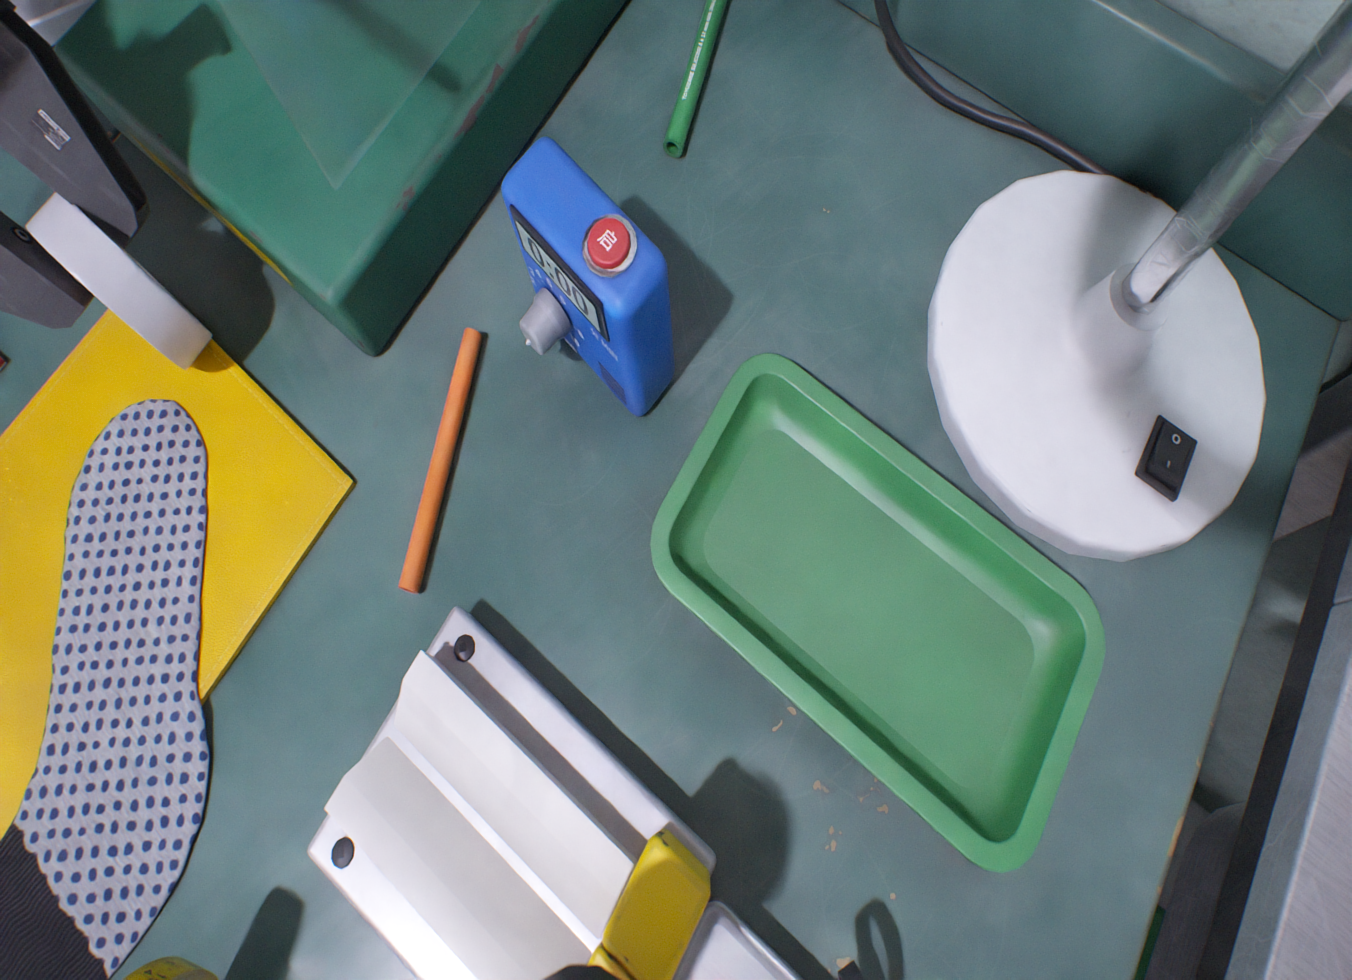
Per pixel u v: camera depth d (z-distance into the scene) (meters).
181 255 0.396
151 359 0.374
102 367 0.374
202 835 0.315
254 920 0.305
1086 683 0.305
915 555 0.339
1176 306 0.354
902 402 0.364
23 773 0.320
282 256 0.337
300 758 0.323
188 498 0.351
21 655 0.334
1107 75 0.362
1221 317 0.355
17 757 0.322
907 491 0.338
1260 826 0.308
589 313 0.301
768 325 0.377
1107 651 0.328
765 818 0.312
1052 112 0.394
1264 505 0.346
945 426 0.357
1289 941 0.251
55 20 0.428
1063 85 0.379
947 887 0.303
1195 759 0.315
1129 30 0.341
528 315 0.332
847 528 0.343
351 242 0.337
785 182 0.401
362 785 0.286
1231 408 0.342
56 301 0.319
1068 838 0.308
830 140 0.408
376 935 0.303
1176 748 0.317
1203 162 0.360
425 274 0.378
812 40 0.428
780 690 0.308
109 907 0.305
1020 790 0.301
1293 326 0.371
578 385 0.370
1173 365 0.344
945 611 0.332
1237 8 0.325
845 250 0.388
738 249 0.390
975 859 0.288
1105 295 0.324
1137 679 0.325
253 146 0.353
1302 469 0.397
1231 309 0.357
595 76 0.424
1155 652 0.328
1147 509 0.330
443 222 0.373
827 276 0.384
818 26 0.431
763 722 0.323
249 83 0.364
